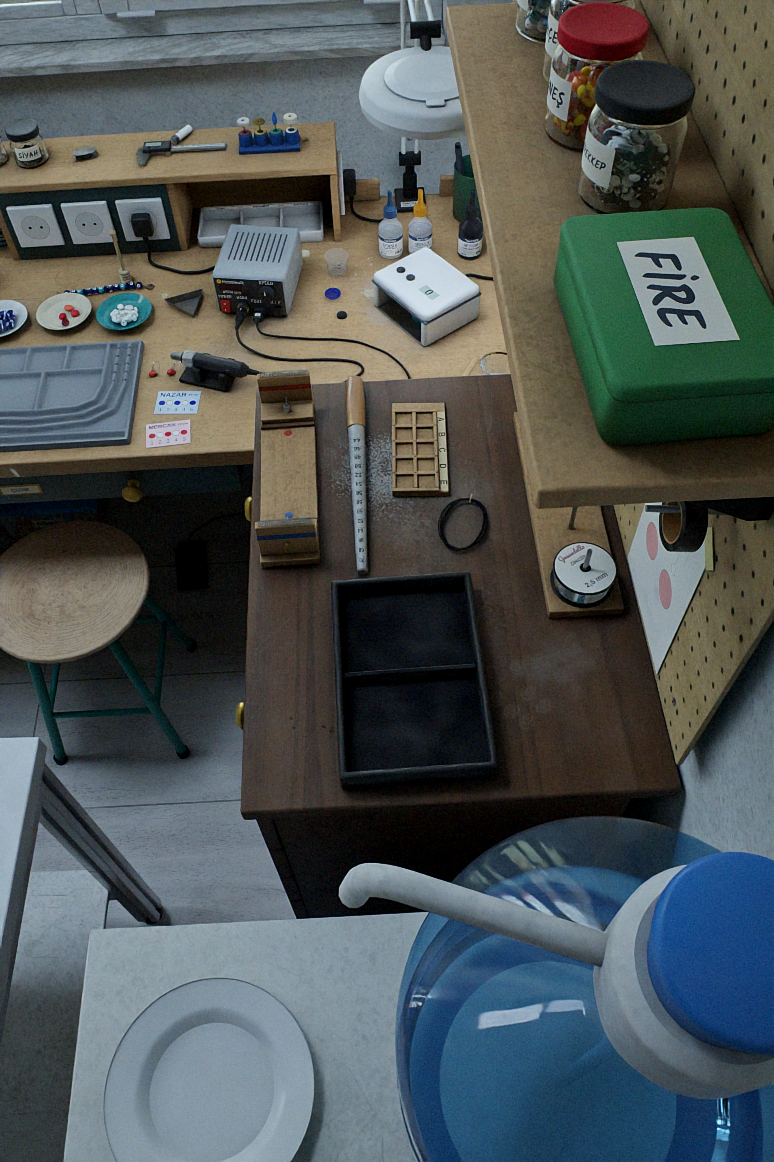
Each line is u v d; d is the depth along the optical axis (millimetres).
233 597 2207
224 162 1636
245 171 1619
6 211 1664
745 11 634
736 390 509
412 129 1180
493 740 928
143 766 1971
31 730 2025
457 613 1038
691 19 735
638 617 1038
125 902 1649
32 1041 1462
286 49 1677
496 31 829
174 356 1531
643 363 512
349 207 1816
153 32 1714
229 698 2056
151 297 1679
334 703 989
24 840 1113
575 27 659
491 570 1079
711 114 708
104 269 1729
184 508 2363
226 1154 796
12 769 1150
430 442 1180
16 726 2031
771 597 652
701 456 539
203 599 2206
